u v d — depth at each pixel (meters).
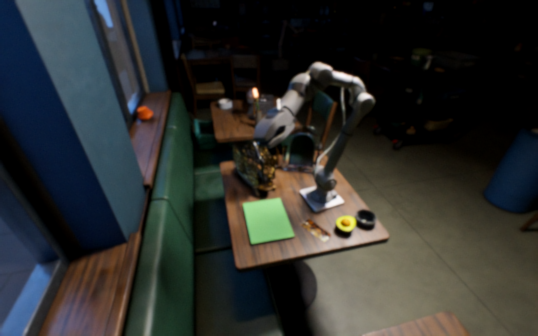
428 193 2.421
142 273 0.780
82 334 0.606
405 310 1.527
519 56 3.406
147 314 0.682
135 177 0.995
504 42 5.831
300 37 5.397
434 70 2.720
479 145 3.194
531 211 2.232
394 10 8.648
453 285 1.661
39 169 0.632
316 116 3.893
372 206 2.267
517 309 1.538
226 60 3.841
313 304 1.552
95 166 0.677
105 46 1.283
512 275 1.723
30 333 0.584
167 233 0.957
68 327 0.618
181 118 1.900
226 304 1.086
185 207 1.316
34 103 0.552
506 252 1.876
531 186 2.043
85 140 0.642
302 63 6.685
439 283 1.671
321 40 5.532
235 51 4.119
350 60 7.105
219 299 1.103
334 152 1.064
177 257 0.993
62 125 0.589
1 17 0.465
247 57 3.371
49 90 0.545
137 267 0.800
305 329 1.437
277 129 0.815
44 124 0.579
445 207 2.265
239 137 1.718
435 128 3.069
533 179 2.012
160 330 0.700
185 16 7.213
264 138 0.755
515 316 1.505
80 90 0.650
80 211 0.724
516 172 2.072
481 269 1.759
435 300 1.579
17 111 0.552
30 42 0.494
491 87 5.173
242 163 1.230
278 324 1.025
